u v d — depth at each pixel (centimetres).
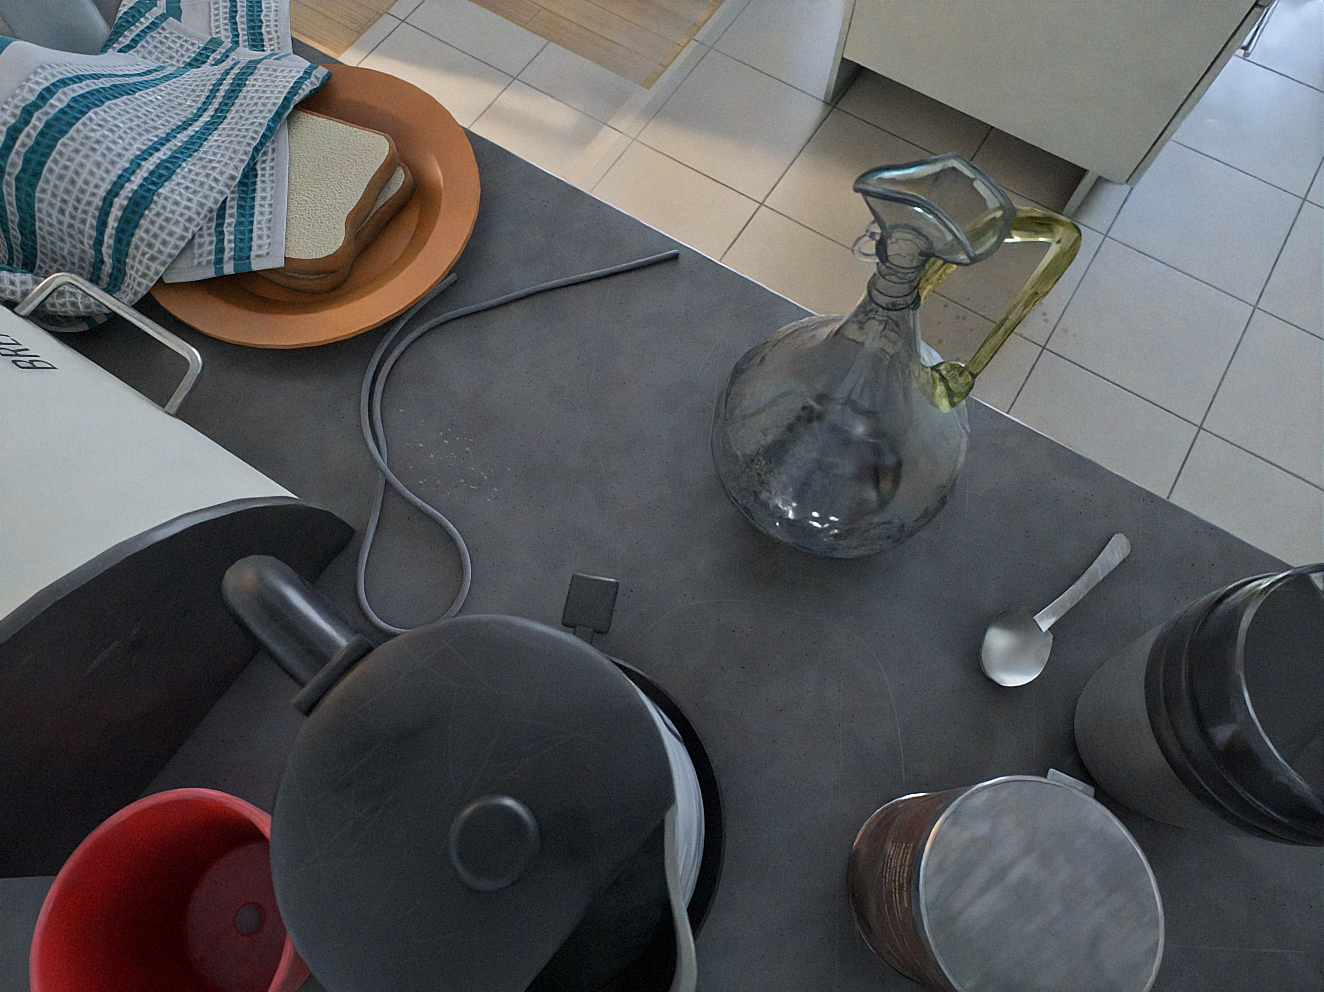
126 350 55.9
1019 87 156.3
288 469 53.0
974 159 177.9
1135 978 31.9
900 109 182.6
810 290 166.1
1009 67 154.3
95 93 55.1
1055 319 164.2
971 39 154.1
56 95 53.2
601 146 178.4
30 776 37.4
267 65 60.6
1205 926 44.3
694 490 52.7
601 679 26.8
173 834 40.1
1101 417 156.8
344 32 189.2
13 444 38.7
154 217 53.8
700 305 57.5
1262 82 186.2
